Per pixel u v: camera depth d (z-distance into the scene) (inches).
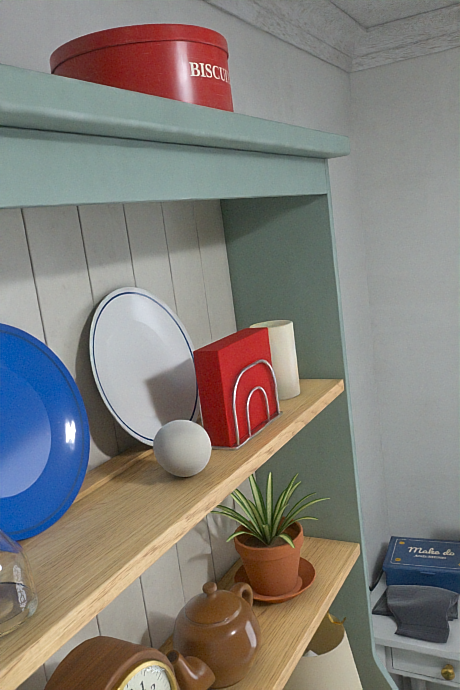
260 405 33.98
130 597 33.33
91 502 26.91
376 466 79.26
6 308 26.57
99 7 34.54
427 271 74.09
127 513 25.36
